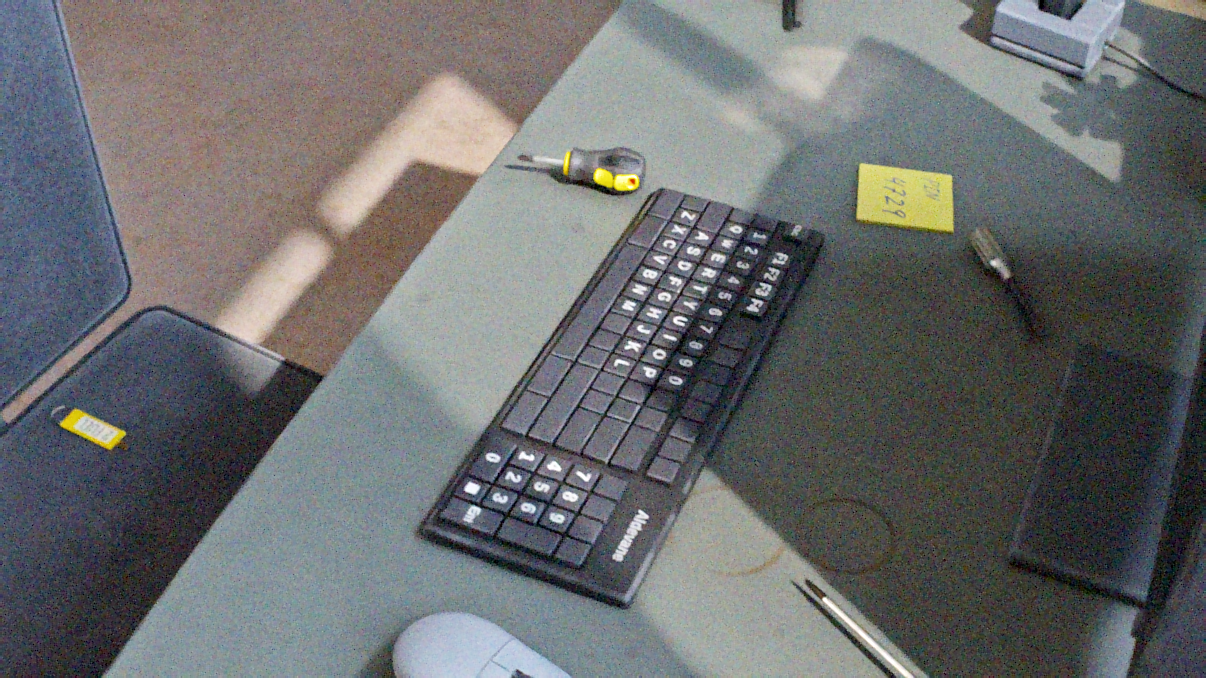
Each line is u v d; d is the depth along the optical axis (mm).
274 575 875
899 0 1426
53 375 2051
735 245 1099
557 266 1099
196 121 2536
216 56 2699
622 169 1144
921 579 893
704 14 1385
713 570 893
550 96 1269
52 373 2054
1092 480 942
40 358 1361
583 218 1143
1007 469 964
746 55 1332
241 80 2638
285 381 1401
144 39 2744
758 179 1191
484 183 1172
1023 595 886
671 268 1076
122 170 2423
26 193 1284
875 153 1226
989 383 1025
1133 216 1180
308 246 2287
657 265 1078
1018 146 1246
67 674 1138
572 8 2861
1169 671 673
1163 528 777
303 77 2649
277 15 2816
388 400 989
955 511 935
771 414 994
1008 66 1344
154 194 2376
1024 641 859
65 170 1319
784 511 931
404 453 954
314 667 827
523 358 1025
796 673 839
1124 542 903
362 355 1020
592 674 833
